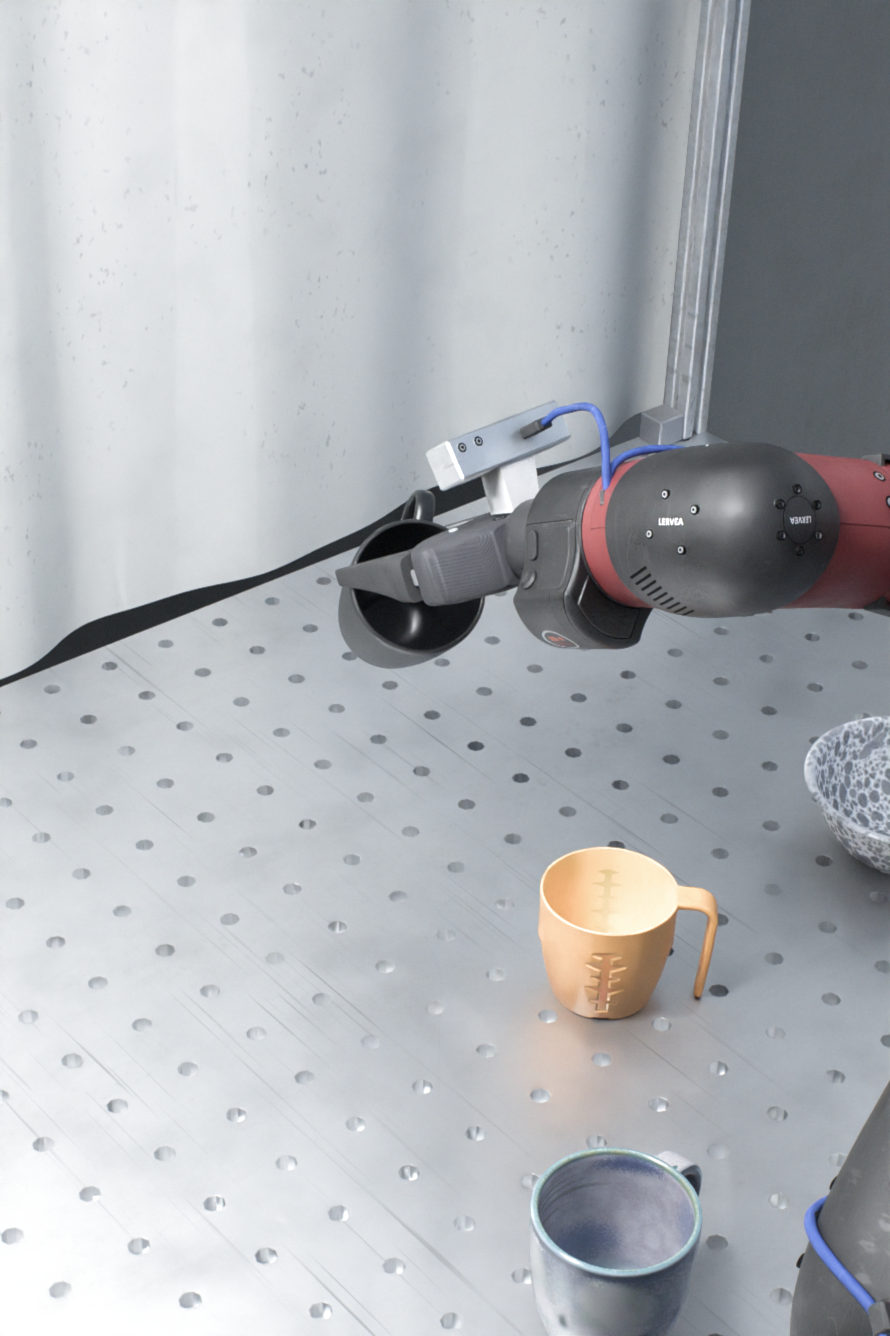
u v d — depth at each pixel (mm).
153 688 1779
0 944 1530
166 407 1795
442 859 1618
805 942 1557
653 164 2032
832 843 1647
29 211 1627
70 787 1673
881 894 1604
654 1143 1399
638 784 1697
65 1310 1281
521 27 1853
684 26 1980
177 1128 1397
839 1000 1514
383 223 1849
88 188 1662
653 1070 1451
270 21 1679
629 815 1666
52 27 1582
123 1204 1346
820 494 1256
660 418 2112
